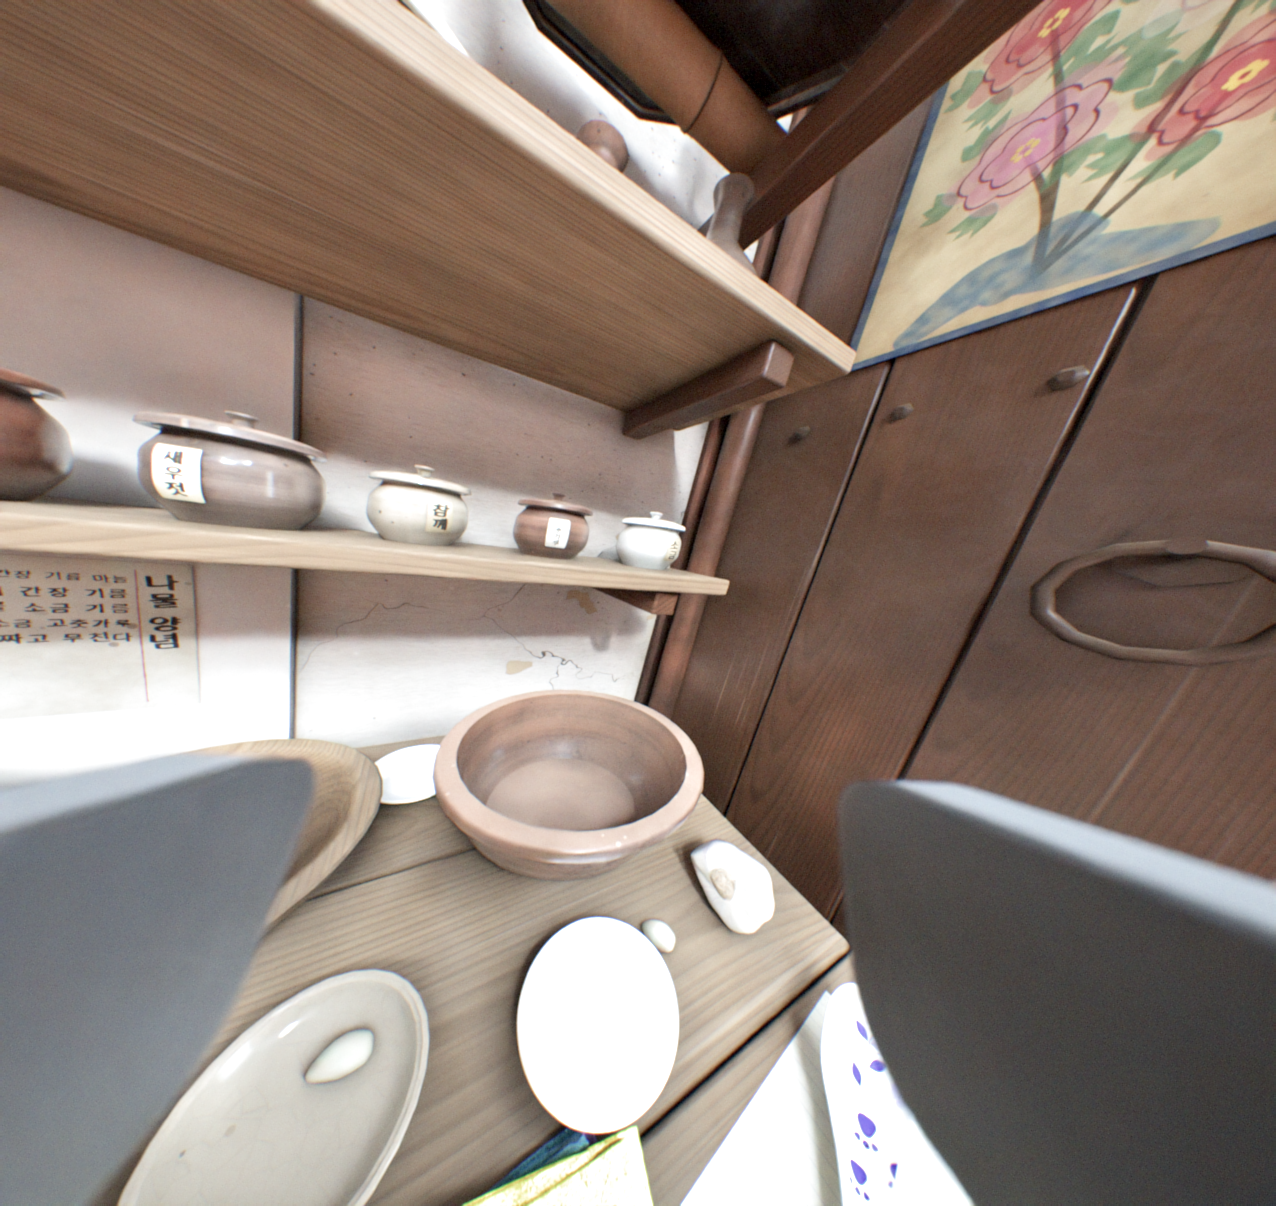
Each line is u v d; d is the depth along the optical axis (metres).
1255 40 0.215
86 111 0.170
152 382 0.281
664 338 0.288
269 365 0.307
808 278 0.461
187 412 0.294
